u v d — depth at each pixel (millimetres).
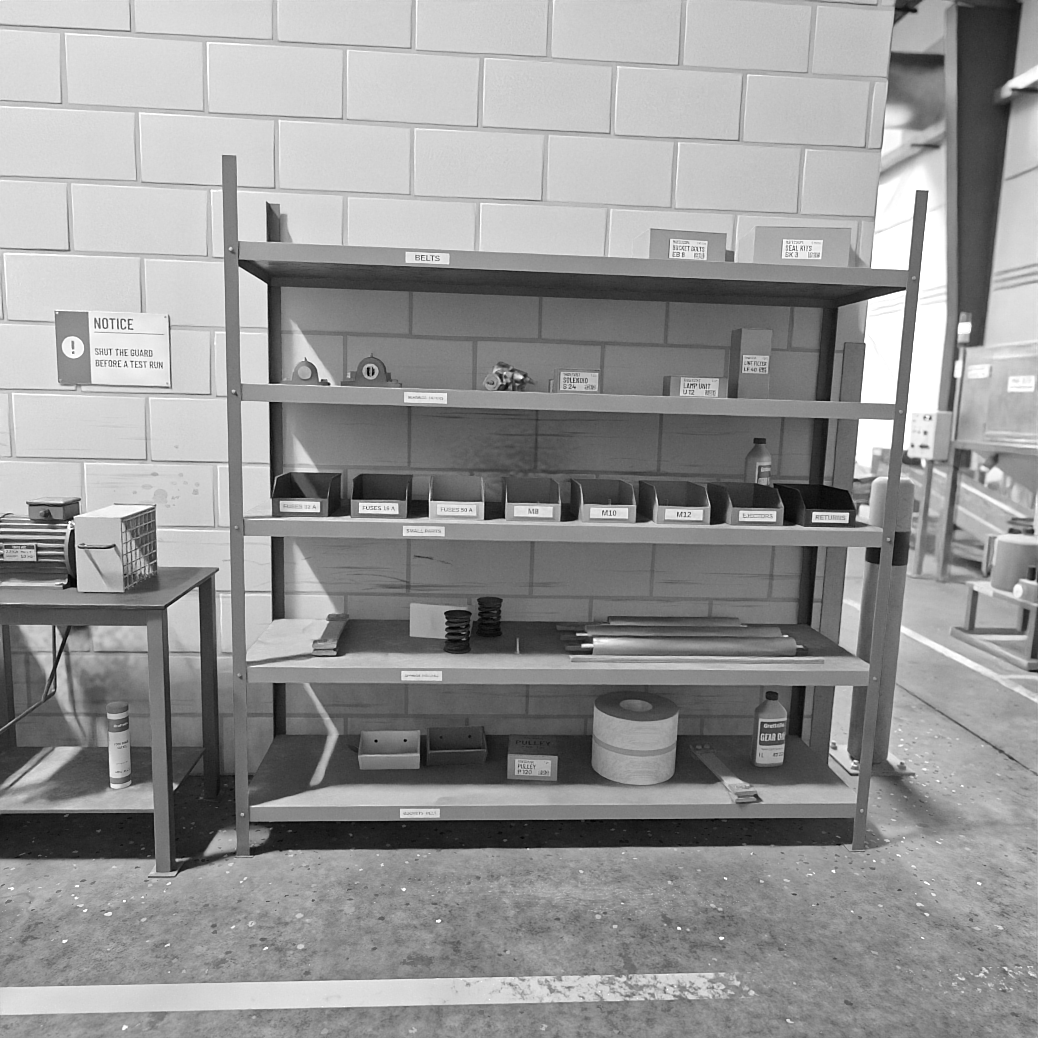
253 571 2667
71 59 2408
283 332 2565
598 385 2270
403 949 1912
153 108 2444
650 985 1818
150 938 1924
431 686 2766
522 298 2598
